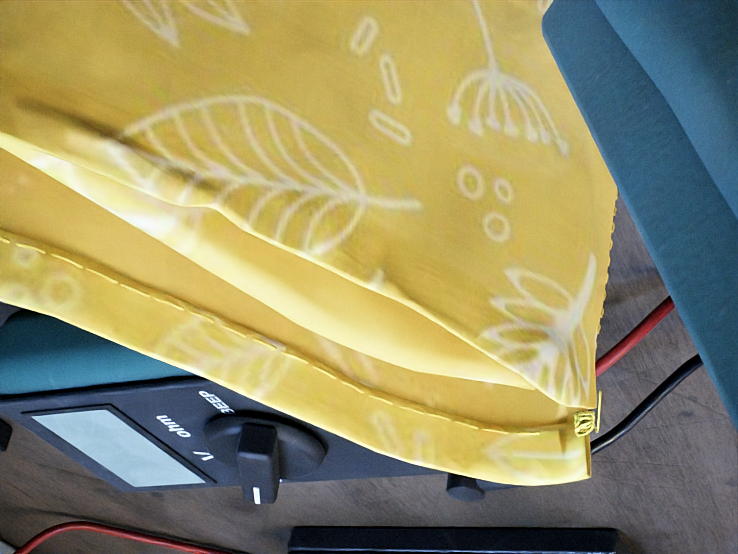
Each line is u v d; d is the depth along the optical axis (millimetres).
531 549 572
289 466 440
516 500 556
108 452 472
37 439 582
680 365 438
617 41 51
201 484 488
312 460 433
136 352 427
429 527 598
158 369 424
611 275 398
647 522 553
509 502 559
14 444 591
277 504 603
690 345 426
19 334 457
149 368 425
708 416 465
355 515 599
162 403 432
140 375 428
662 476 513
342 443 436
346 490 576
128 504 634
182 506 625
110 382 435
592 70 51
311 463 435
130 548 690
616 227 377
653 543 572
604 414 476
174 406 432
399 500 576
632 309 413
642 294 404
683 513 540
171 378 424
